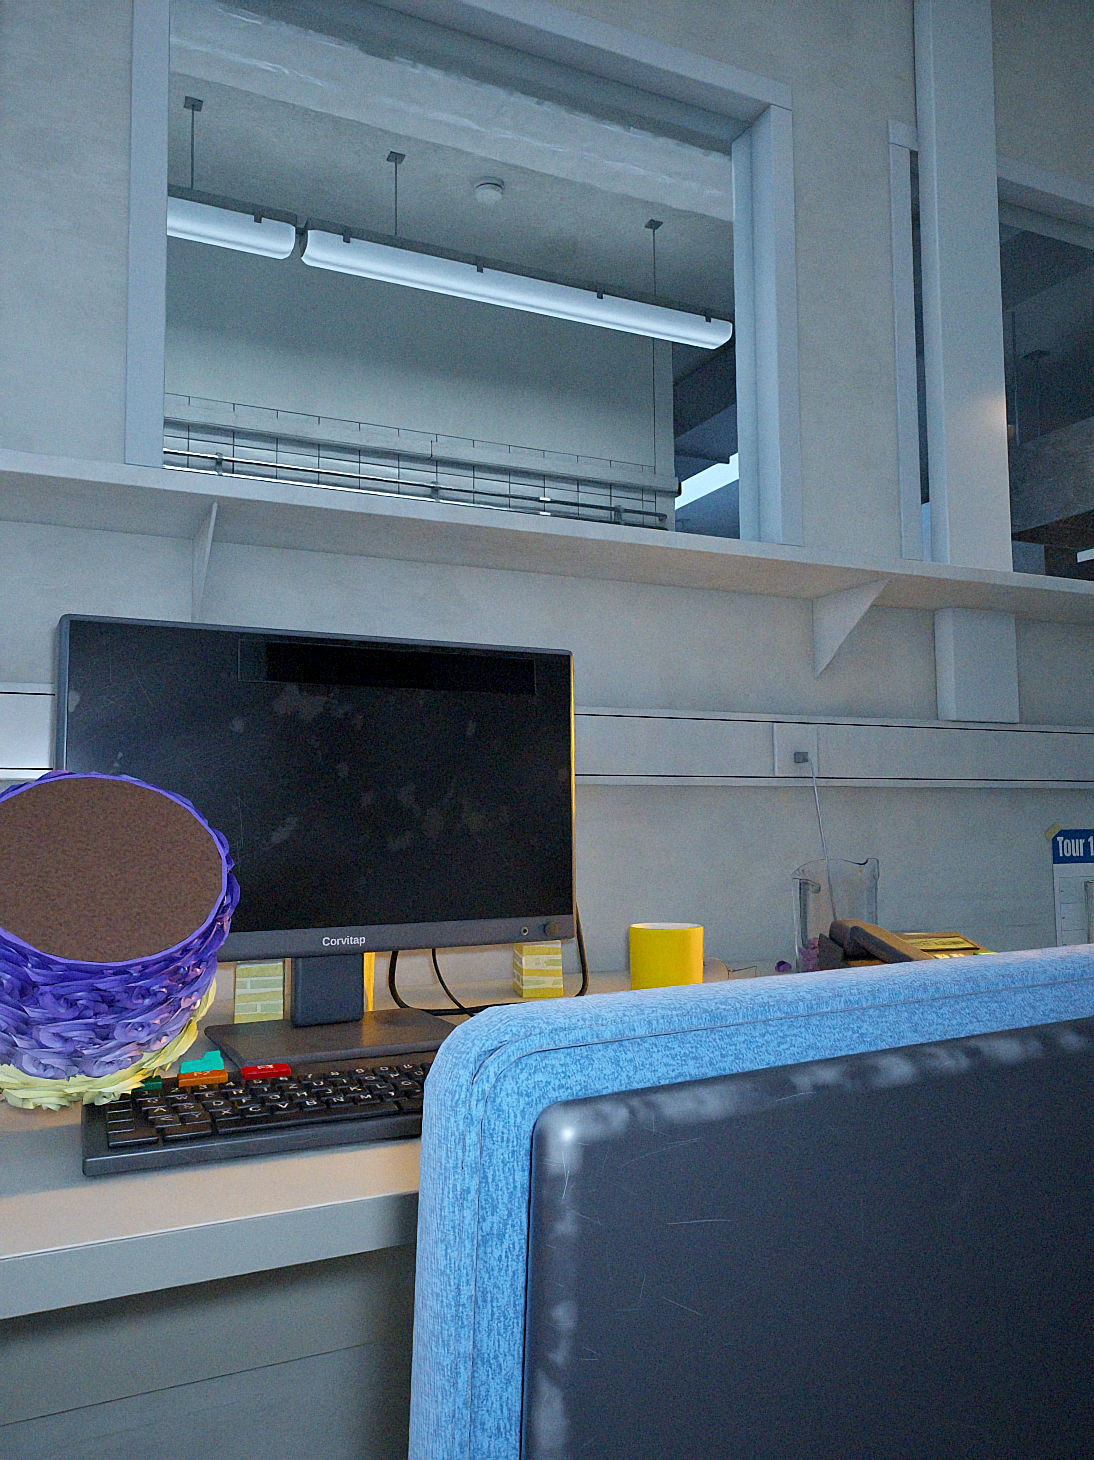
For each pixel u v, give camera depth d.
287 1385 1.310
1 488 1.133
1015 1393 0.373
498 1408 0.302
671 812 1.600
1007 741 1.850
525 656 1.145
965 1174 0.359
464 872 1.094
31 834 0.691
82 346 1.309
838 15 1.866
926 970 0.402
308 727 1.034
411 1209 0.626
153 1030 0.708
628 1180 0.290
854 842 1.737
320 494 1.207
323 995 1.064
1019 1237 0.374
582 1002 0.330
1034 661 1.939
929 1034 0.386
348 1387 1.340
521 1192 0.303
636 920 1.560
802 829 1.697
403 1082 0.786
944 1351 0.355
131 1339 1.205
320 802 1.033
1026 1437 0.376
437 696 1.096
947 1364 0.355
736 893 1.636
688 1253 0.301
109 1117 0.706
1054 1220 0.384
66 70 1.328
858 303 1.834
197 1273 0.576
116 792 0.743
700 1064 0.335
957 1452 0.358
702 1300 0.303
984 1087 0.364
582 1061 0.318
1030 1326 0.377
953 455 1.838
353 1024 1.065
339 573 1.418
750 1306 0.312
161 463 1.330
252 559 1.372
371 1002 1.195
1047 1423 0.382
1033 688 1.933
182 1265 0.573
